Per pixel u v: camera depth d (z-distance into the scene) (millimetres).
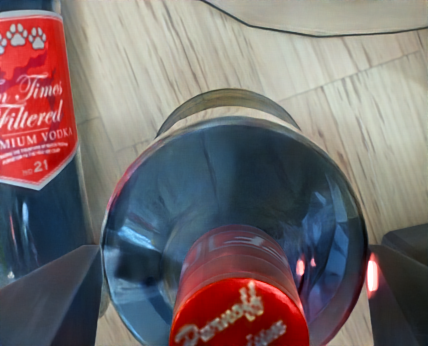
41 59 216
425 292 115
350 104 249
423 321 105
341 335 257
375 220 253
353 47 247
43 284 119
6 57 211
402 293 114
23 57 213
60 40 224
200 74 248
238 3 181
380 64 247
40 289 117
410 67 247
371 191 252
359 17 148
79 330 118
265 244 117
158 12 246
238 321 97
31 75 214
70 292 116
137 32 247
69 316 111
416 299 112
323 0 131
